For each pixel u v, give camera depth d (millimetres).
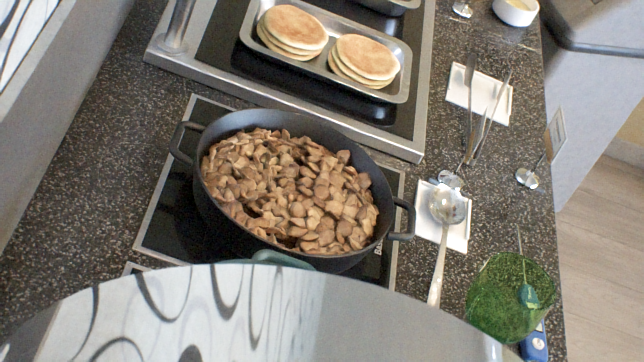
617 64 2720
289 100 1485
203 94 1461
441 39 1812
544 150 1558
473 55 1717
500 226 1486
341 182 1378
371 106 1544
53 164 1257
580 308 2869
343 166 1409
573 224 3144
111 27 1375
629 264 3098
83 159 1282
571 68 2672
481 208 1501
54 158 1265
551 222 1537
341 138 1416
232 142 1360
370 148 1510
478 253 1425
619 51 2674
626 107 2865
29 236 1164
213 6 1590
